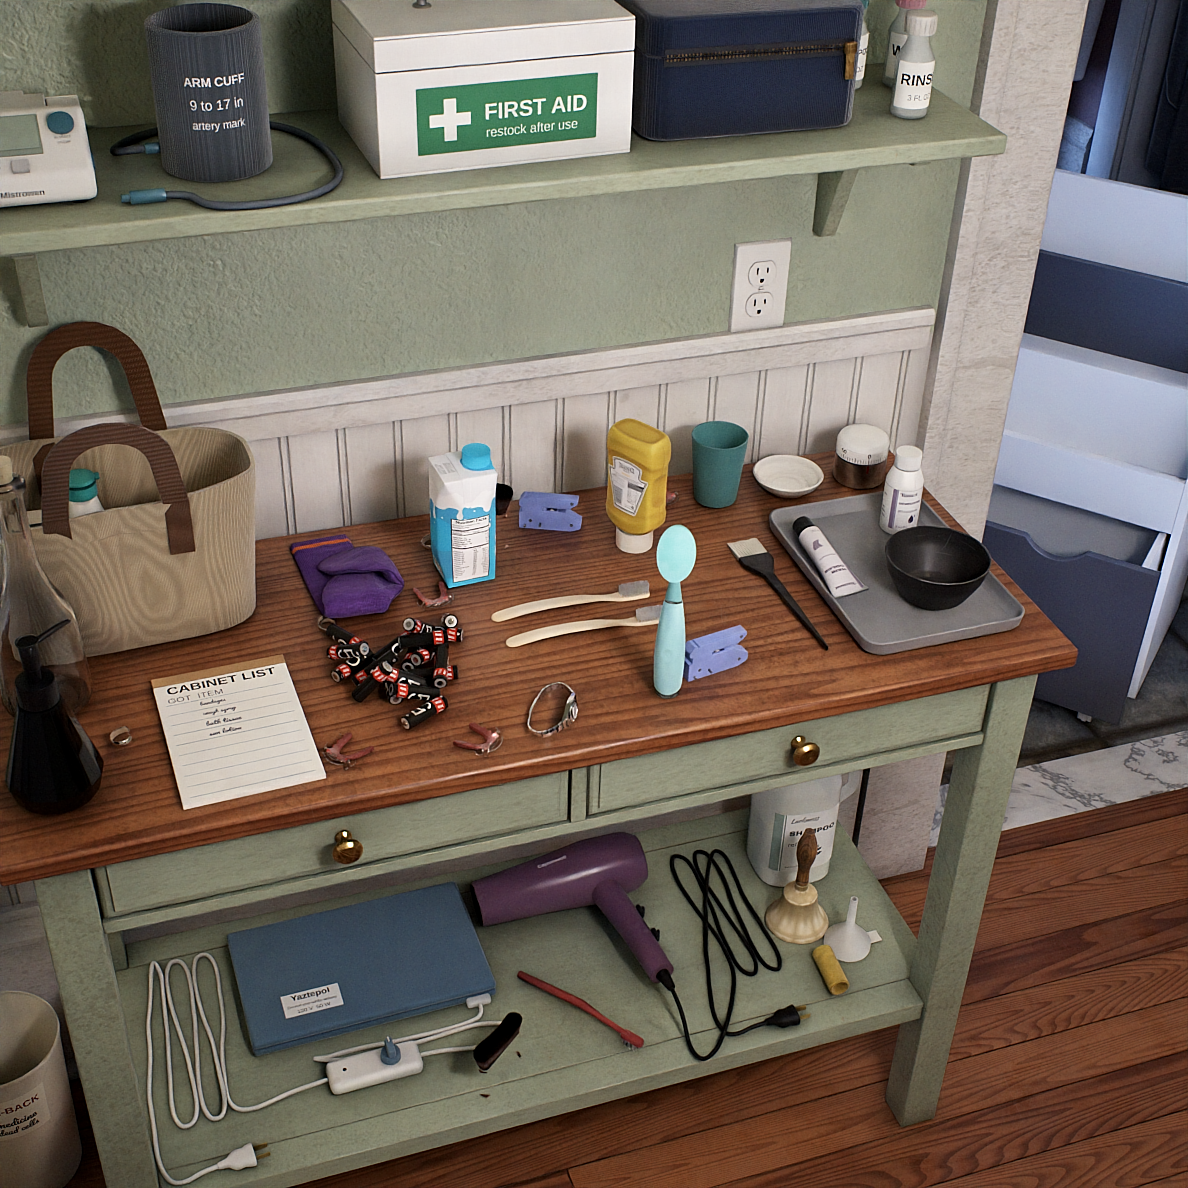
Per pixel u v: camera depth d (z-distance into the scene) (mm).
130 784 1493
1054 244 2893
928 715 1723
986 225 1925
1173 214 2764
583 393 1881
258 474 1811
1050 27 1804
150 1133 1845
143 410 1676
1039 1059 2265
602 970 2060
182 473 1718
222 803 1476
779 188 1824
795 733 1672
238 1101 1883
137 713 1575
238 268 1670
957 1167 2119
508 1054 1949
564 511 1846
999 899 2513
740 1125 2163
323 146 1502
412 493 1892
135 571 1604
